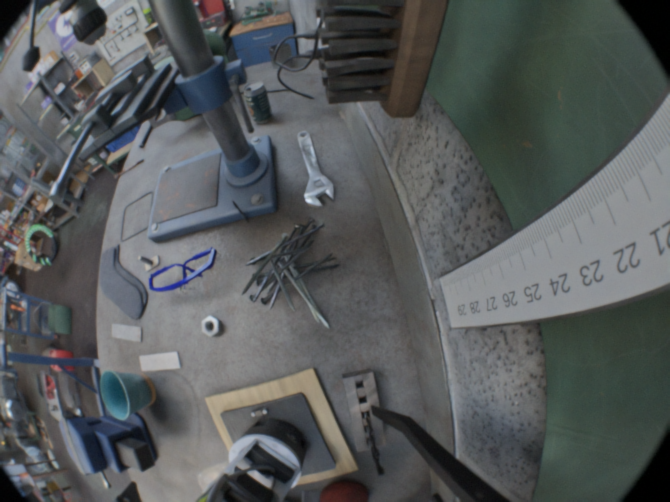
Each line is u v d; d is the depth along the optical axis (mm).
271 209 387
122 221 422
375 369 312
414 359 313
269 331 337
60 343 1076
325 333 333
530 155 57
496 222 123
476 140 86
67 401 842
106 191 1610
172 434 270
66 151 1412
